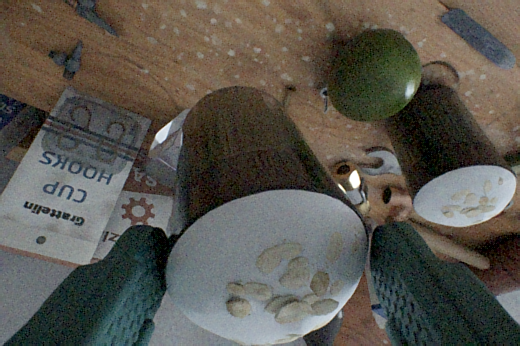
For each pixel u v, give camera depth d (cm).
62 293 6.8
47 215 26.6
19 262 36.3
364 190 36.2
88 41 26.5
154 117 32.8
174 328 40.8
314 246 8.4
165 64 27.9
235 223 8.2
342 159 36.0
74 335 5.8
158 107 31.7
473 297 6.4
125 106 31.9
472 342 5.4
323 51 26.1
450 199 21.3
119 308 6.9
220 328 9.4
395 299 8.5
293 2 23.2
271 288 8.2
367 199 38.1
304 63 27.0
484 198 20.4
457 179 20.7
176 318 41.7
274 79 28.4
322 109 30.7
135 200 32.9
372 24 24.1
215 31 25.3
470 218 21.7
